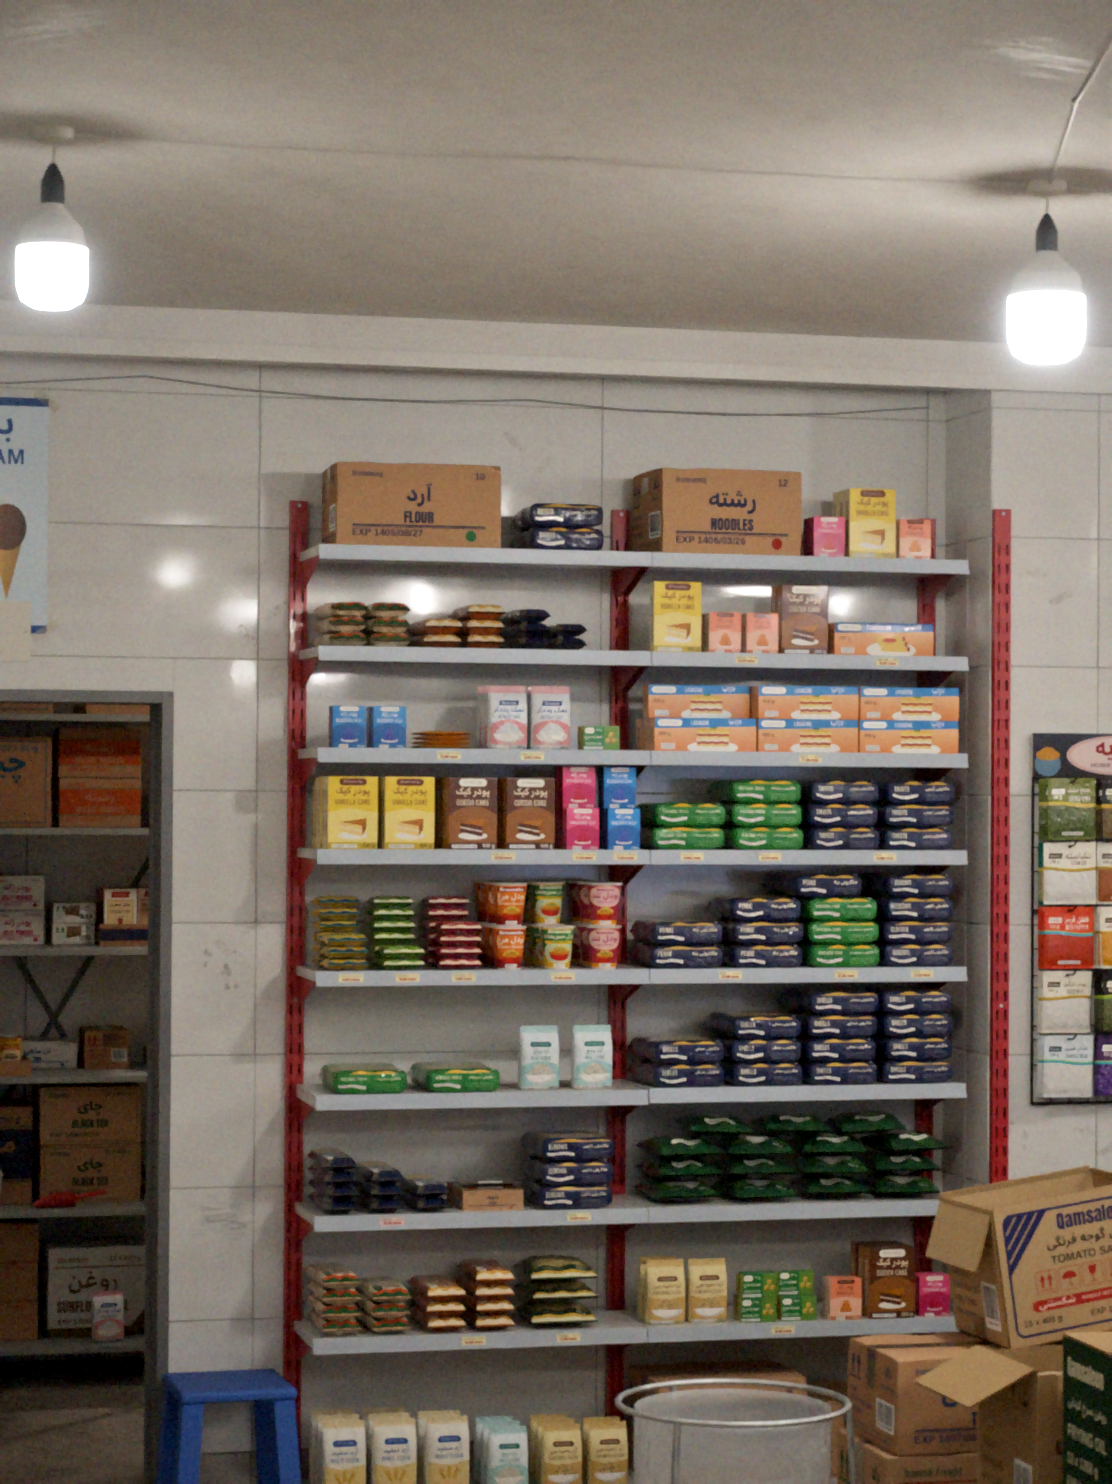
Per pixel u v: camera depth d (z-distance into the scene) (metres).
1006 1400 6.187
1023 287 6.129
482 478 8.075
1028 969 8.383
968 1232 6.674
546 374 8.398
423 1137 8.328
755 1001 8.548
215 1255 8.194
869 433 8.646
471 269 7.247
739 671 8.549
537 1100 8.070
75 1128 10.372
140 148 5.907
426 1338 7.995
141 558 8.172
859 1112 8.421
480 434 8.388
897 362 8.285
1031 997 8.369
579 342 8.082
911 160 5.973
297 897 8.230
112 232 6.797
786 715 8.254
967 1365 6.233
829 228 6.694
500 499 8.083
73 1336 10.363
